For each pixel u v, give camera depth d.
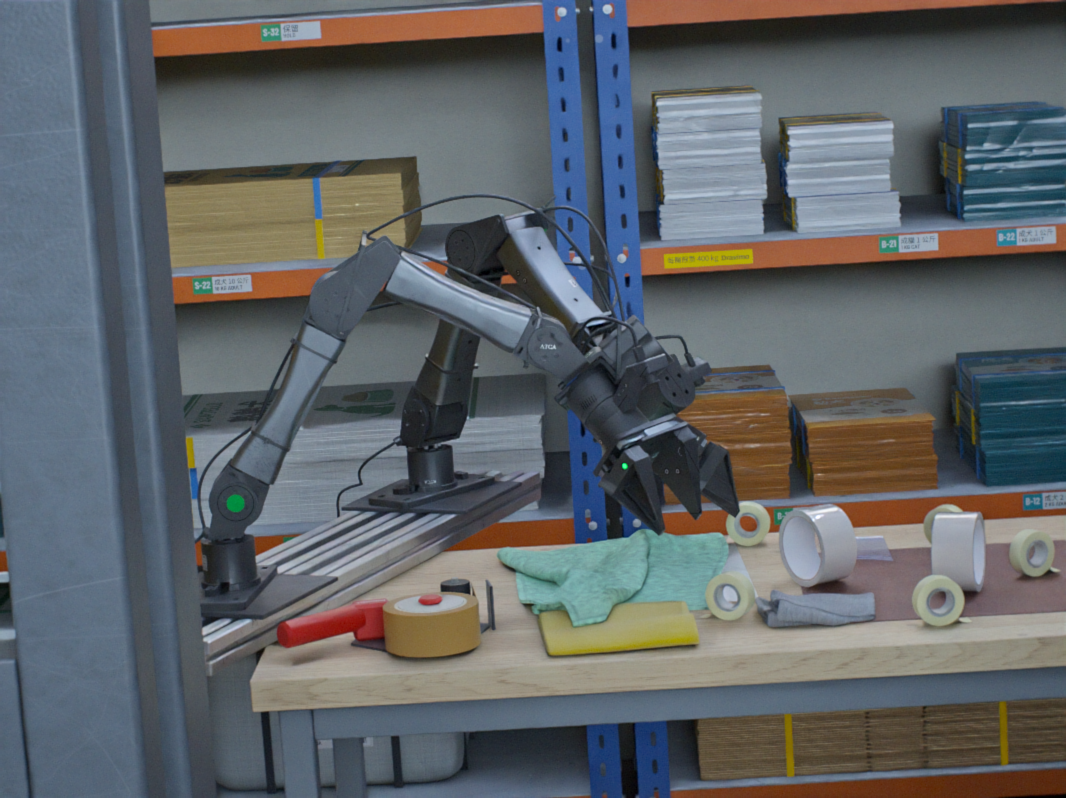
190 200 4.556
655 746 4.590
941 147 4.738
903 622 2.982
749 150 4.501
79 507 0.856
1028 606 3.012
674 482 3.105
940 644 2.889
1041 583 3.114
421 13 4.390
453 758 4.717
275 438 3.078
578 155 4.421
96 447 0.853
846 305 5.092
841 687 2.929
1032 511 4.514
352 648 3.022
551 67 4.398
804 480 4.705
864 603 3.019
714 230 4.522
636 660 2.898
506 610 3.155
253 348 5.124
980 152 4.495
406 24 4.393
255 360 5.128
